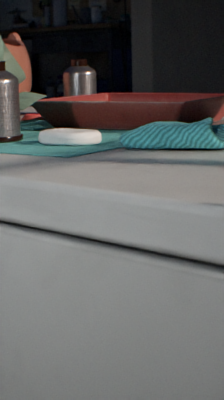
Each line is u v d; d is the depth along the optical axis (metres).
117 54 5.968
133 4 3.079
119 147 0.675
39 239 0.512
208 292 0.420
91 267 0.481
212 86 3.346
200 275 0.422
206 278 0.419
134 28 3.096
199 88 3.286
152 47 3.052
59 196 0.491
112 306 0.474
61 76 6.853
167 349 0.447
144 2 3.038
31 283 0.525
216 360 0.423
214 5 3.286
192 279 0.426
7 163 0.595
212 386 0.428
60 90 6.867
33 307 0.528
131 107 0.796
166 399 0.454
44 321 0.522
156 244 0.440
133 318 0.463
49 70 7.581
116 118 0.814
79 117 0.834
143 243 0.447
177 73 3.175
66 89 1.078
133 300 0.460
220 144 0.638
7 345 0.556
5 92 0.726
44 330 0.523
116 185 0.481
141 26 3.069
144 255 0.452
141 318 0.458
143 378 0.465
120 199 0.455
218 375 0.424
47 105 0.841
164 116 0.787
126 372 0.474
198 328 0.429
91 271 0.482
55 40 6.617
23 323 0.538
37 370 0.536
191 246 0.423
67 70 1.075
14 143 0.726
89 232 0.477
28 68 1.080
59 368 0.519
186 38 3.186
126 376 0.475
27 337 0.538
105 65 7.052
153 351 0.456
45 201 0.501
